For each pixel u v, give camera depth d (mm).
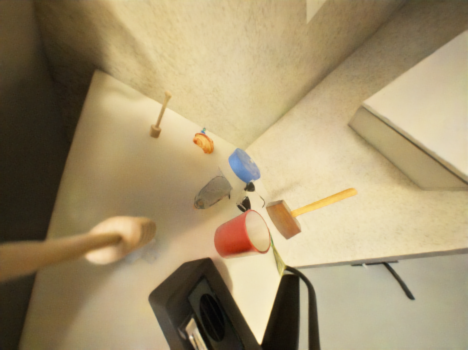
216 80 338
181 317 74
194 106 381
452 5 294
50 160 227
